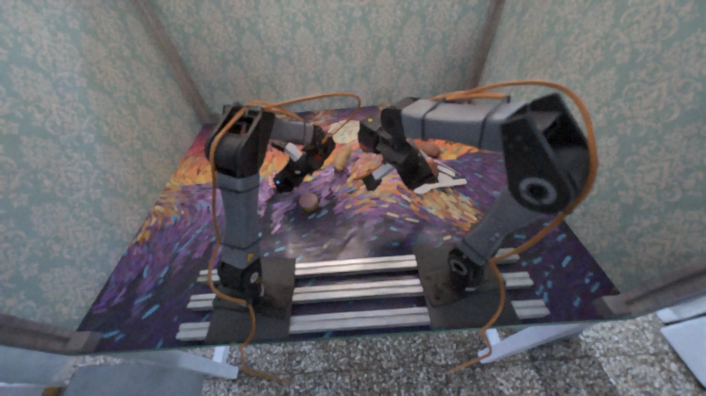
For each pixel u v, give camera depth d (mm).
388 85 1157
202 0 890
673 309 1238
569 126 291
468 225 733
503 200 347
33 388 1183
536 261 646
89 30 704
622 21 533
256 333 547
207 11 915
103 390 1263
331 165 955
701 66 421
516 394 1140
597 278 607
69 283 607
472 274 496
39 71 581
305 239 741
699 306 1142
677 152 461
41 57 587
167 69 1003
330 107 1229
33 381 1311
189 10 910
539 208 298
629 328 1280
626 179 550
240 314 576
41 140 574
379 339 1327
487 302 555
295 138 548
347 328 562
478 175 865
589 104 620
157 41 946
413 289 592
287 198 857
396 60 1075
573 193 265
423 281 587
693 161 440
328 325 552
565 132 298
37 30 584
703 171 428
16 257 517
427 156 900
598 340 1255
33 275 541
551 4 707
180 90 1072
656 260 506
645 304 498
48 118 591
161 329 600
